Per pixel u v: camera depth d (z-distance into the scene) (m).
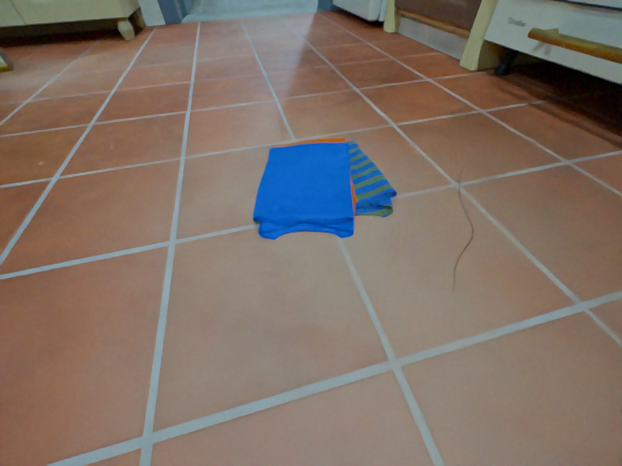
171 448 0.237
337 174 0.446
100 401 0.263
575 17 0.583
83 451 0.238
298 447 0.235
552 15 0.623
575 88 0.761
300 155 0.500
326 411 0.253
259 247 0.392
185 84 0.876
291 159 0.497
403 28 1.239
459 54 0.965
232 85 0.857
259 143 0.600
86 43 1.316
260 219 0.408
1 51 1.015
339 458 0.229
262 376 0.275
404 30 1.235
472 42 0.849
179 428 0.248
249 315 0.320
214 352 0.292
